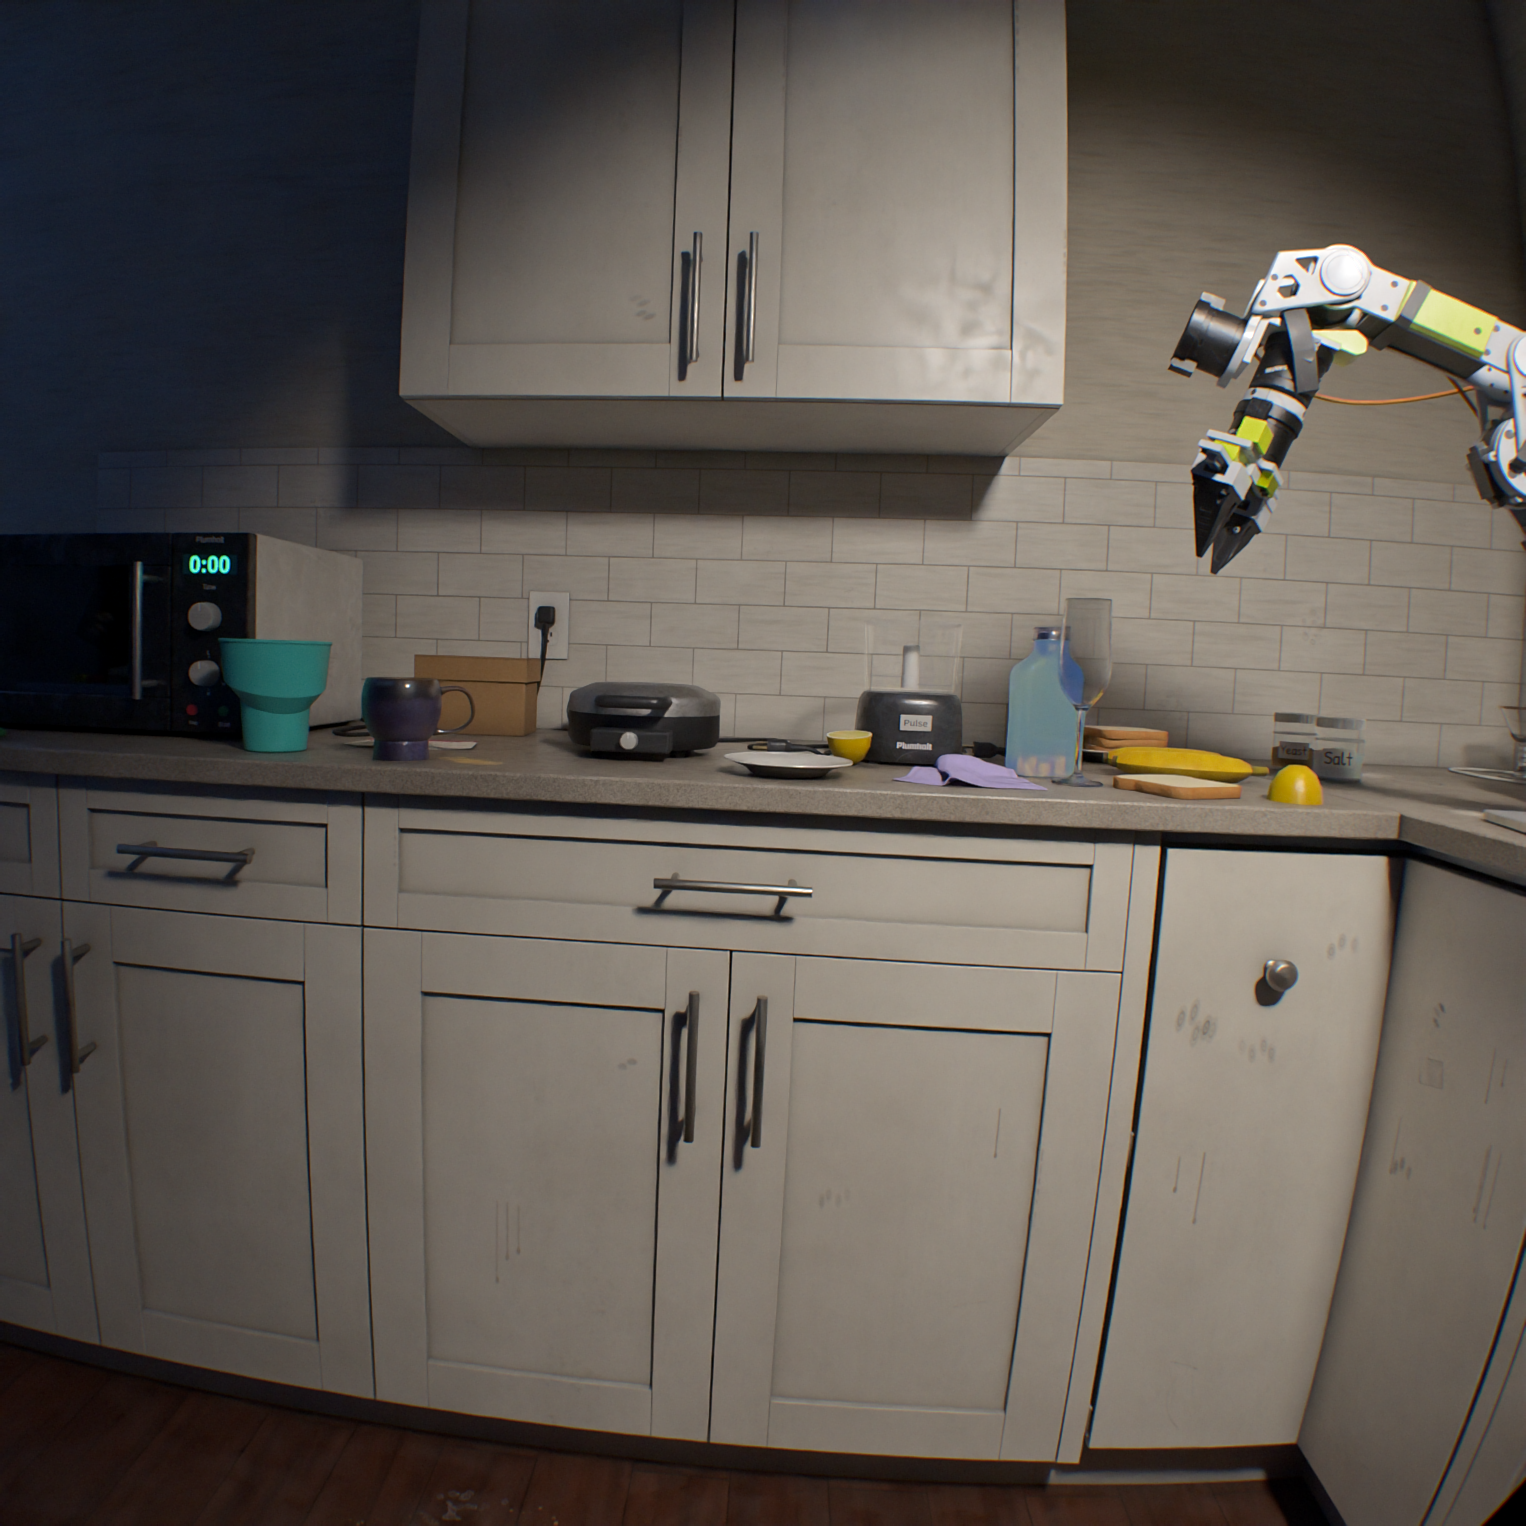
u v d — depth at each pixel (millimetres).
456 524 1644
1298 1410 1030
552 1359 1120
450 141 1277
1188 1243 1029
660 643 1626
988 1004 1031
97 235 1674
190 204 1653
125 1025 1141
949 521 1566
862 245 1244
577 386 1286
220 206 1648
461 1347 1130
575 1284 1109
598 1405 1111
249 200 1642
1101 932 1013
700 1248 1082
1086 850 1009
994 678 1578
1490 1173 790
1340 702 1525
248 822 1104
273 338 1656
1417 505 1489
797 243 1252
